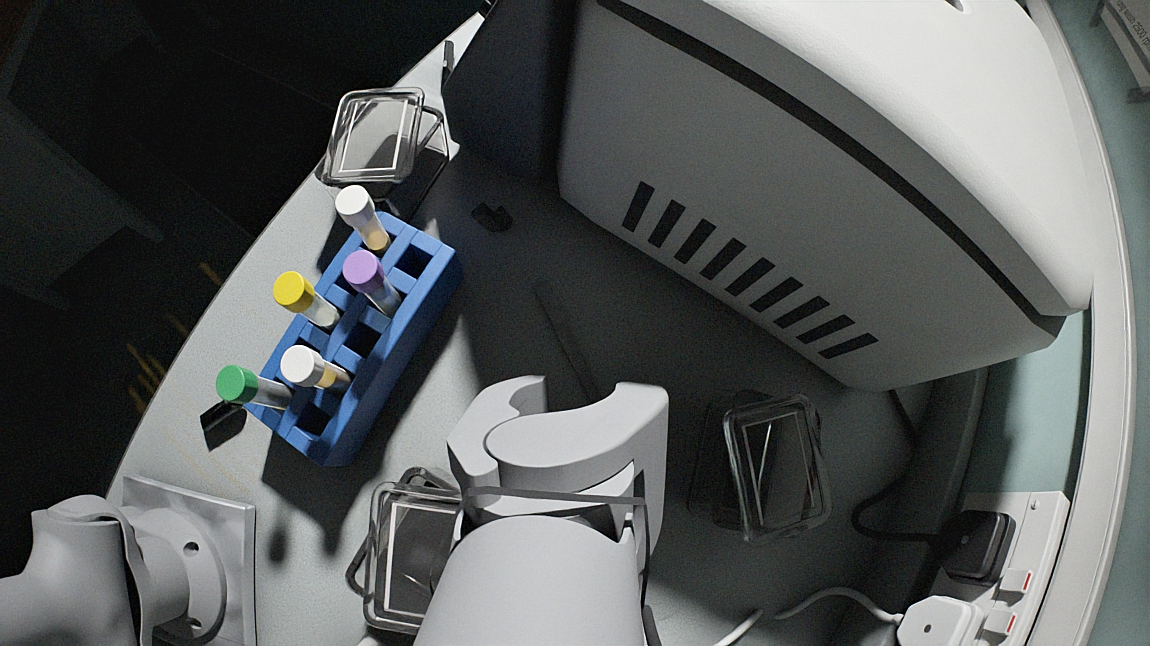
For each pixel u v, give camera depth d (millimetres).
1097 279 191
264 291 338
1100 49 204
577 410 187
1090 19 214
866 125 152
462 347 339
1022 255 140
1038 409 231
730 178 226
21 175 645
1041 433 219
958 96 141
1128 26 155
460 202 369
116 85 1437
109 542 172
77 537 150
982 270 164
